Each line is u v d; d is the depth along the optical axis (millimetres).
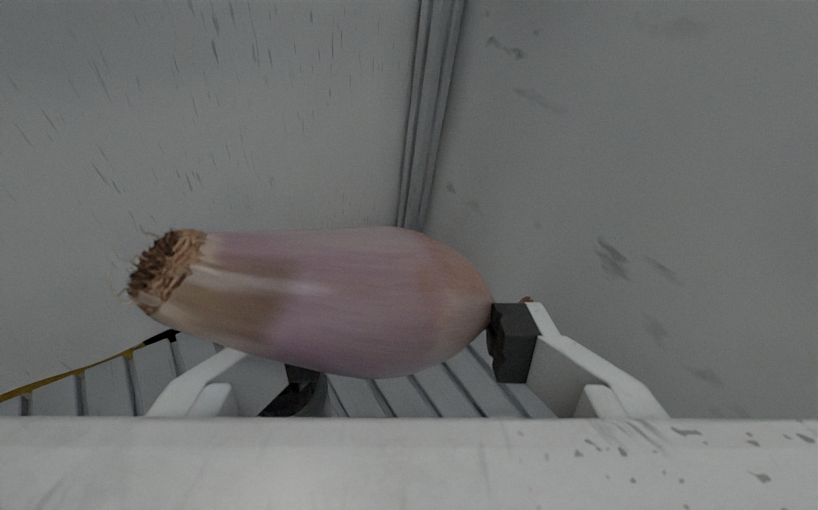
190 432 55
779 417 242
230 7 260
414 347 78
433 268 81
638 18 229
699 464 51
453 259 90
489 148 373
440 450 53
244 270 60
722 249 235
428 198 487
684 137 233
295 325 64
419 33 350
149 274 54
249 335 62
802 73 182
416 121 410
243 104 307
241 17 267
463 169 420
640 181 265
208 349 413
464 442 54
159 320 58
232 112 306
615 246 299
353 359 73
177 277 55
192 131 301
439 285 80
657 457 52
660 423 58
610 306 321
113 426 57
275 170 364
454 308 83
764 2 185
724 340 251
